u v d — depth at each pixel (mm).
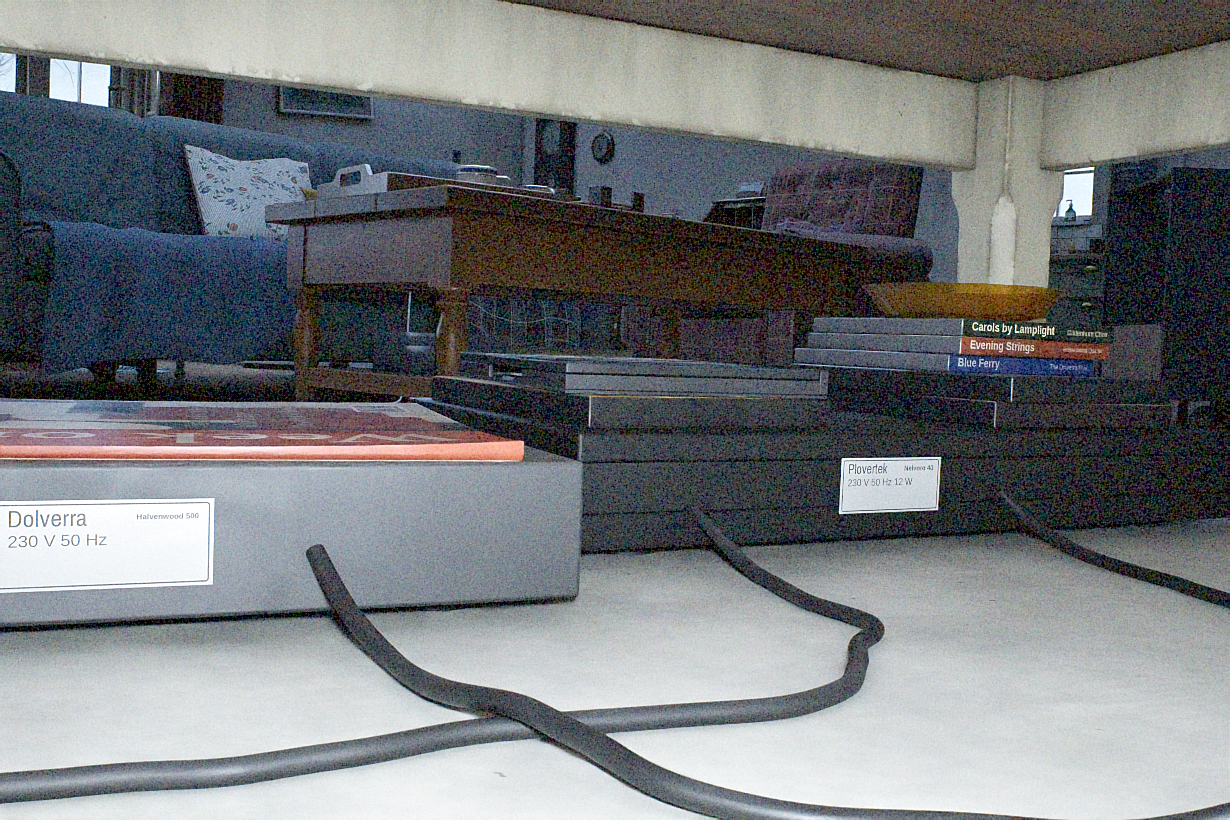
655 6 733
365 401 3611
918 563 545
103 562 344
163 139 3596
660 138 7591
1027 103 880
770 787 261
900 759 282
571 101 755
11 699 298
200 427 426
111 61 643
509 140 8492
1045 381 642
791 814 234
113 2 636
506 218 2000
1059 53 803
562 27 749
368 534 376
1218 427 4095
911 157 876
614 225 2127
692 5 728
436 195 1891
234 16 663
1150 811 254
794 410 572
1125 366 4084
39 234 2712
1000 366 697
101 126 3462
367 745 262
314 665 341
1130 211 4289
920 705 326
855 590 479
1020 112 878
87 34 631
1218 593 474
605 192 2149
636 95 775
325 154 4000
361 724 291
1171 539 649
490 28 729
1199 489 671
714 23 767
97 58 636
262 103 7172
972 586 496
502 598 395
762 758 279
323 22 685
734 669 355
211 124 3765
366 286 2378
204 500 354
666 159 7554
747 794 239
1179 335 3733
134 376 4624
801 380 592
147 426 422
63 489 339
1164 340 3737
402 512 380
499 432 572
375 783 254
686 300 2472
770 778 266
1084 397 658
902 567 534
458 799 247
